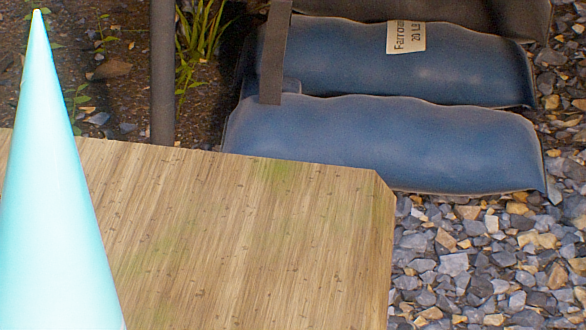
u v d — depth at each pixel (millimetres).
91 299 488
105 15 1994
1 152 638
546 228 1764
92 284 487
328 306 565
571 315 1632
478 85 1898
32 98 456
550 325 1614
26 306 482
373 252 597
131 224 601
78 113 1883
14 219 473
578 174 1850
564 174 1854
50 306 481
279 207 615
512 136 1759
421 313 1626
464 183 1749
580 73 2055
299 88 1895
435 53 1899
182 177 629
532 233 1739
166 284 571
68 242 476
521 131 1773
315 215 611
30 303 481
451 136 1753
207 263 583
